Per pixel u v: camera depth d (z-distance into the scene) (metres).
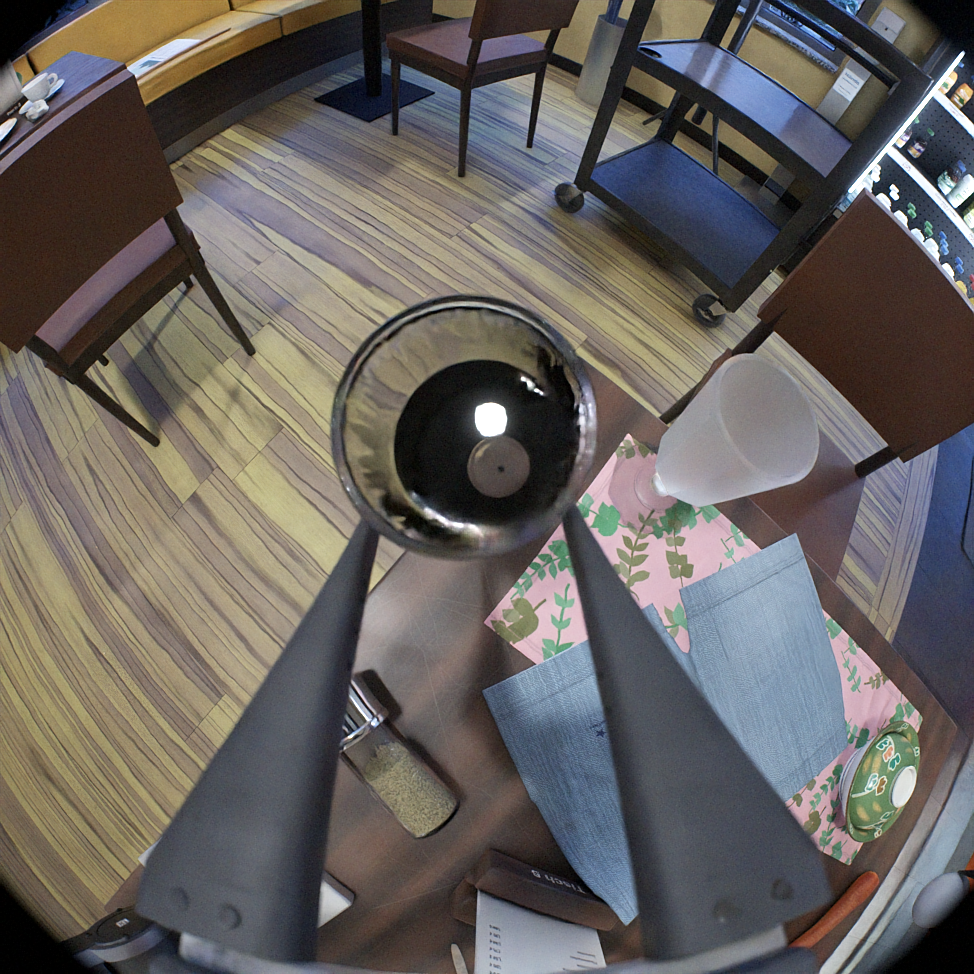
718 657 0.323
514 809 0.277
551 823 0.273
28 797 0.663
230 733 0.076
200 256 0.794
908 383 0.545
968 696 1.100
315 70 1.551
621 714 0.082
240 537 1.012
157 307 1.162
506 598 0.322
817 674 0.326
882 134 0.530
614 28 1.320
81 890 0.599
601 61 1.504
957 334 0.428
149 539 0.974
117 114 0.375
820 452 0.740
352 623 0.107
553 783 0.283
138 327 1.136
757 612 0.337
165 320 1.152
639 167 1.313
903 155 0.963
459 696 0.298
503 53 1.060
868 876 0.249
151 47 1.030
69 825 0.675
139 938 0.096
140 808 0.756
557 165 1.531
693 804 0.062
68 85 0.512
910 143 0.951
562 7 0.913
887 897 0.813
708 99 0.780
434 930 0.237
